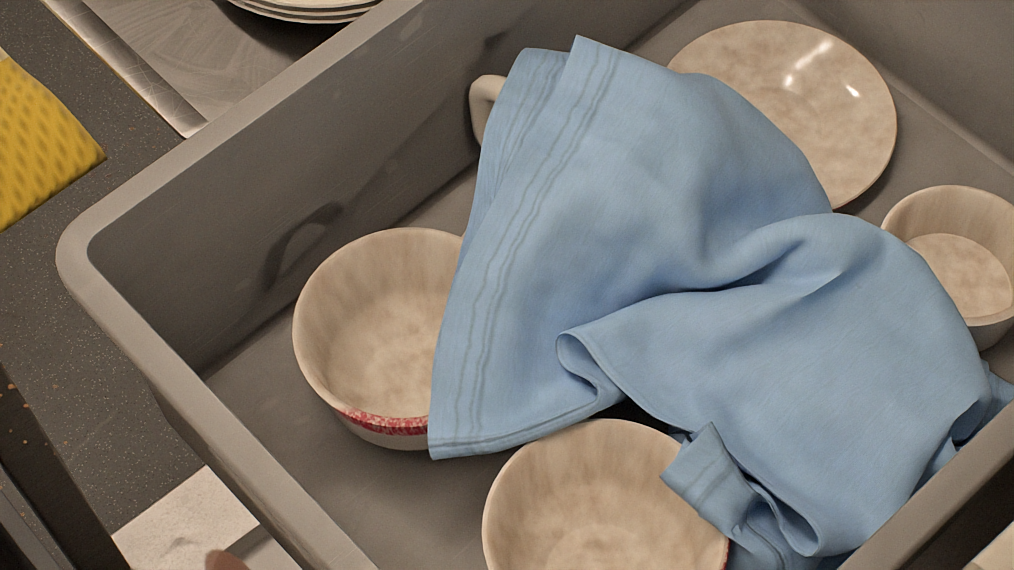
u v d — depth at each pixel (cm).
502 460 71.1
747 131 71.0
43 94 79.9
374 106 69.2
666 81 69.0
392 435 66.6
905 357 66.6
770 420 66.2
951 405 64.3
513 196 66.9
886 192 77.6
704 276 67.2
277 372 73.6
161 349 58.9
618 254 67.2
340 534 55.1
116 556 139.9
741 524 62.5
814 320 68.2
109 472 169.8
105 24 76.1
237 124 63.8
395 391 71.9
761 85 80.1
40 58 197.4
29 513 167.7
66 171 78.7
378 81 68.2
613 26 79.7
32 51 198.0
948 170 78.1
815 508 63.2
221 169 64.4
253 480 56.2
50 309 179.8
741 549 62.6
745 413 66.8
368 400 71.8
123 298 60.0
